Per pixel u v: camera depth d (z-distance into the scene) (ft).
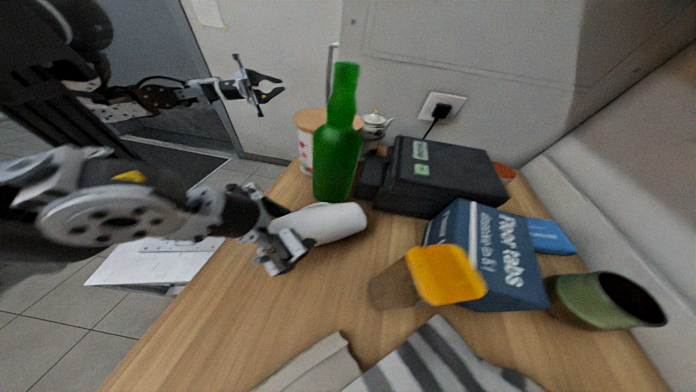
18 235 0.427
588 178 1.424
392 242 1.178
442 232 0.970
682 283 0.908
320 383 0.670
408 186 1.055
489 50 1.303
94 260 3.277
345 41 1.396
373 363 0.764
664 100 1.166
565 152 1.654
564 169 1.616
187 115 5.531
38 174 0.351
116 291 3.001
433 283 0.505
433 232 1.094
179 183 0.516
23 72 0.907
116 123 5.585
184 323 0.782
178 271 2.055
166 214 0.447
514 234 0.877
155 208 0.418
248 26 3.008
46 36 0.902
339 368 0.709
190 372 0.687
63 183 0.342
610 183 1.289
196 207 0.626
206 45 3.335
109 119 1.550
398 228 1.261
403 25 1.272
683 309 0.846
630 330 0.968
